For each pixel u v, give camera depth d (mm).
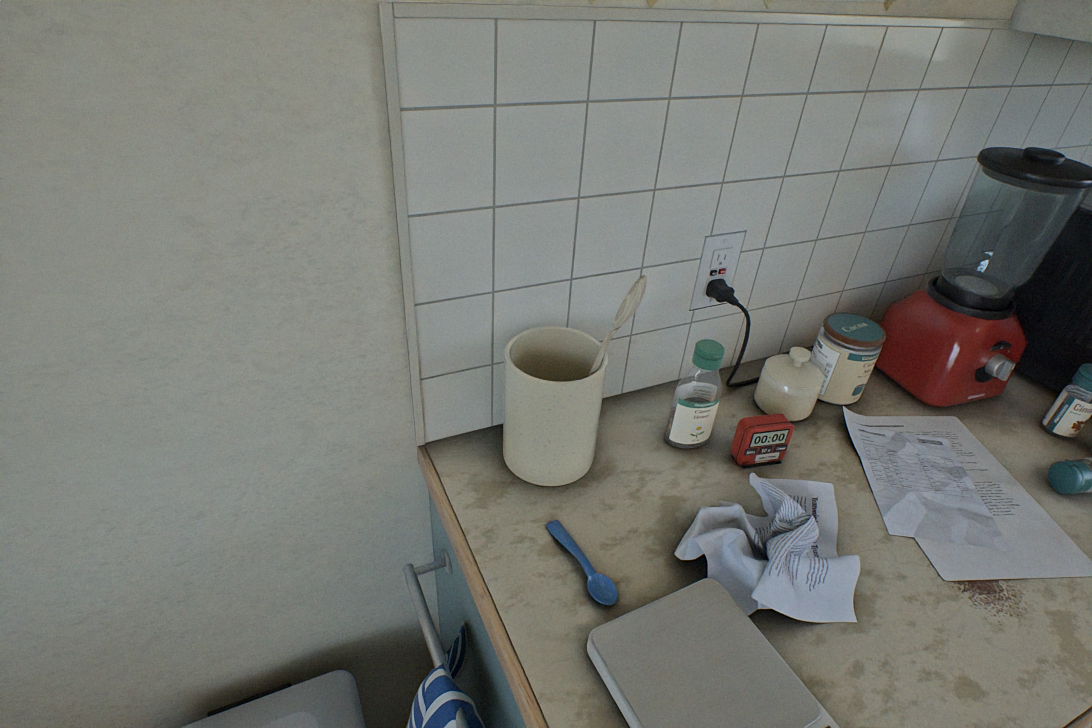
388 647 1080
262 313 647
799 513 706
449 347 771
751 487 813
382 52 556
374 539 912
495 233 709
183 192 553
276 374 694
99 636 793
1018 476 863
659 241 821
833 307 1075
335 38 537
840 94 813
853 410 964
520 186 689
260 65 525
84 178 515
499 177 673
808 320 1065
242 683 966
